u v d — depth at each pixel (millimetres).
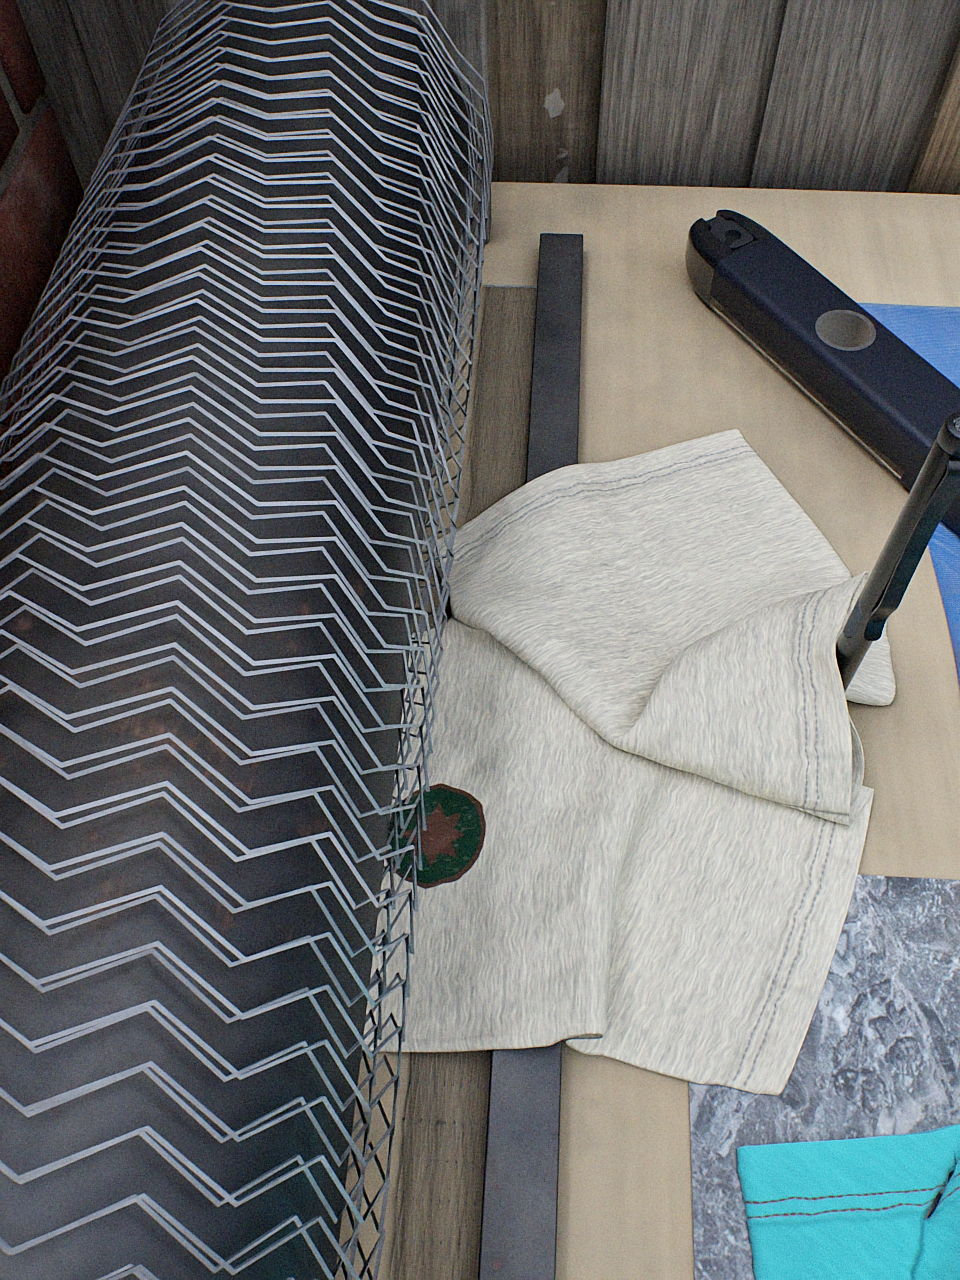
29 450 343
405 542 370
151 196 396
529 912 395
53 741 267
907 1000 392
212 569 301
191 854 262
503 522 503
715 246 570
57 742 267
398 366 388
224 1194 223
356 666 323
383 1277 349
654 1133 371
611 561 495
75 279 362
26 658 284
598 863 395
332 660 314
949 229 626
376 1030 297
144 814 261
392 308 396
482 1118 375
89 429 329
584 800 420
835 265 611
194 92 405
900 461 510
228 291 341
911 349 525
